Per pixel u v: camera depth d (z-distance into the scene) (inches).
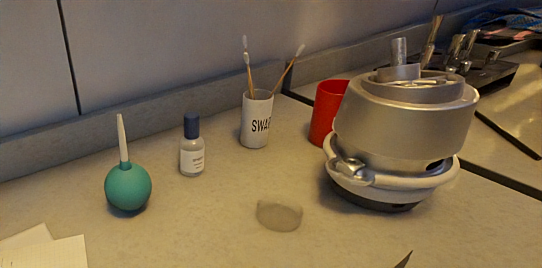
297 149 18.52
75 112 20.10
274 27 22.69
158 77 21.11
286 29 23.15
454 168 12.82
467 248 12.36
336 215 14.33
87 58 18.89
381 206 13.99
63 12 17.33
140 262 13.60
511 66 20.34
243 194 16.11
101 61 19.27
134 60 19.99
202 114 22.53
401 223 13.59
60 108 19.64
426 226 13.34
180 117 21.95
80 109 20.23
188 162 17.22
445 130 11.64
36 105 19.02
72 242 14.89
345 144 14.09
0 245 15.32
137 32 19.28
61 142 19.57
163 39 20.07
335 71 25.46
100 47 18.88
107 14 18.19
